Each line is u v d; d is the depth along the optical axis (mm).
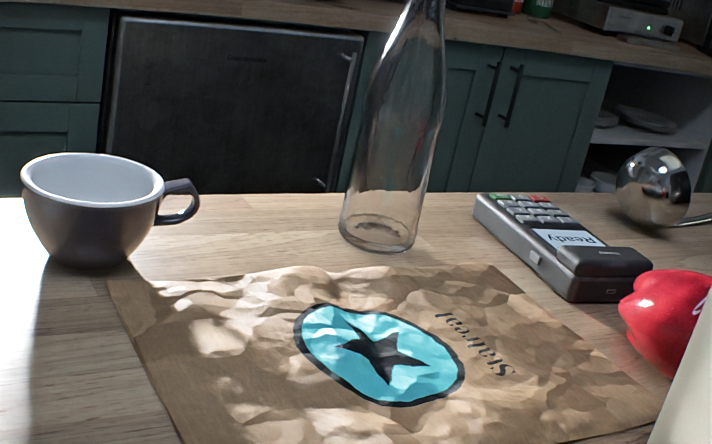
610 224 879
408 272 653
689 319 549
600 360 594
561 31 2316
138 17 1638
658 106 2925
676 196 838
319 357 510
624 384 567
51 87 1633
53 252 555
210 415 450
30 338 483
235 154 1877
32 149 1678
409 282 635
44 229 540
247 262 630
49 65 1619
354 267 659
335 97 1934
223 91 1794
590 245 730
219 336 515
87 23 1611
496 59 2137
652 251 831
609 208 929
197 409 453
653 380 589
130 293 550
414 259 695
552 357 586
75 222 531
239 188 1921
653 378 591
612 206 938
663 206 841
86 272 567
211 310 543
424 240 736
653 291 582
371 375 518
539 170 2400
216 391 471
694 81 2786
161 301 547
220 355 496
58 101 1666
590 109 2379
